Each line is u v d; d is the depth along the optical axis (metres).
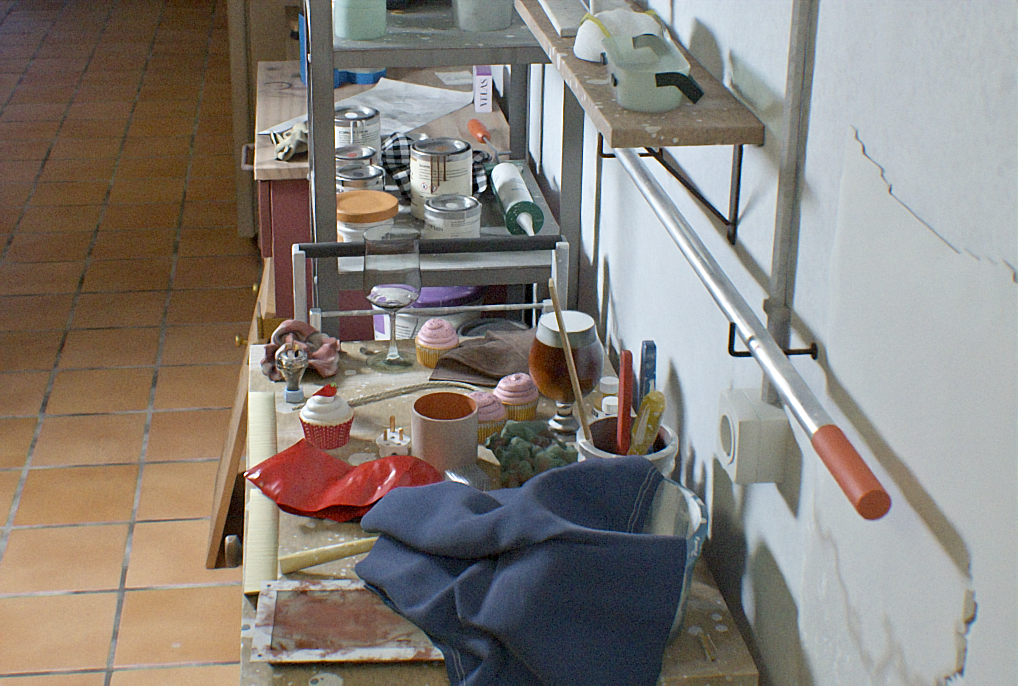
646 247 2.035
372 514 1.703
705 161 1.733
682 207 1.842
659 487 1.630
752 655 1.616
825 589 1.342
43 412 3.821
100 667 2.859
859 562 1.258
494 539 1.551
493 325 2.692
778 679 1.530
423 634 1.563
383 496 1.794
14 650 2.908
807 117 1.389
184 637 2.945
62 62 7.081
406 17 2.415
